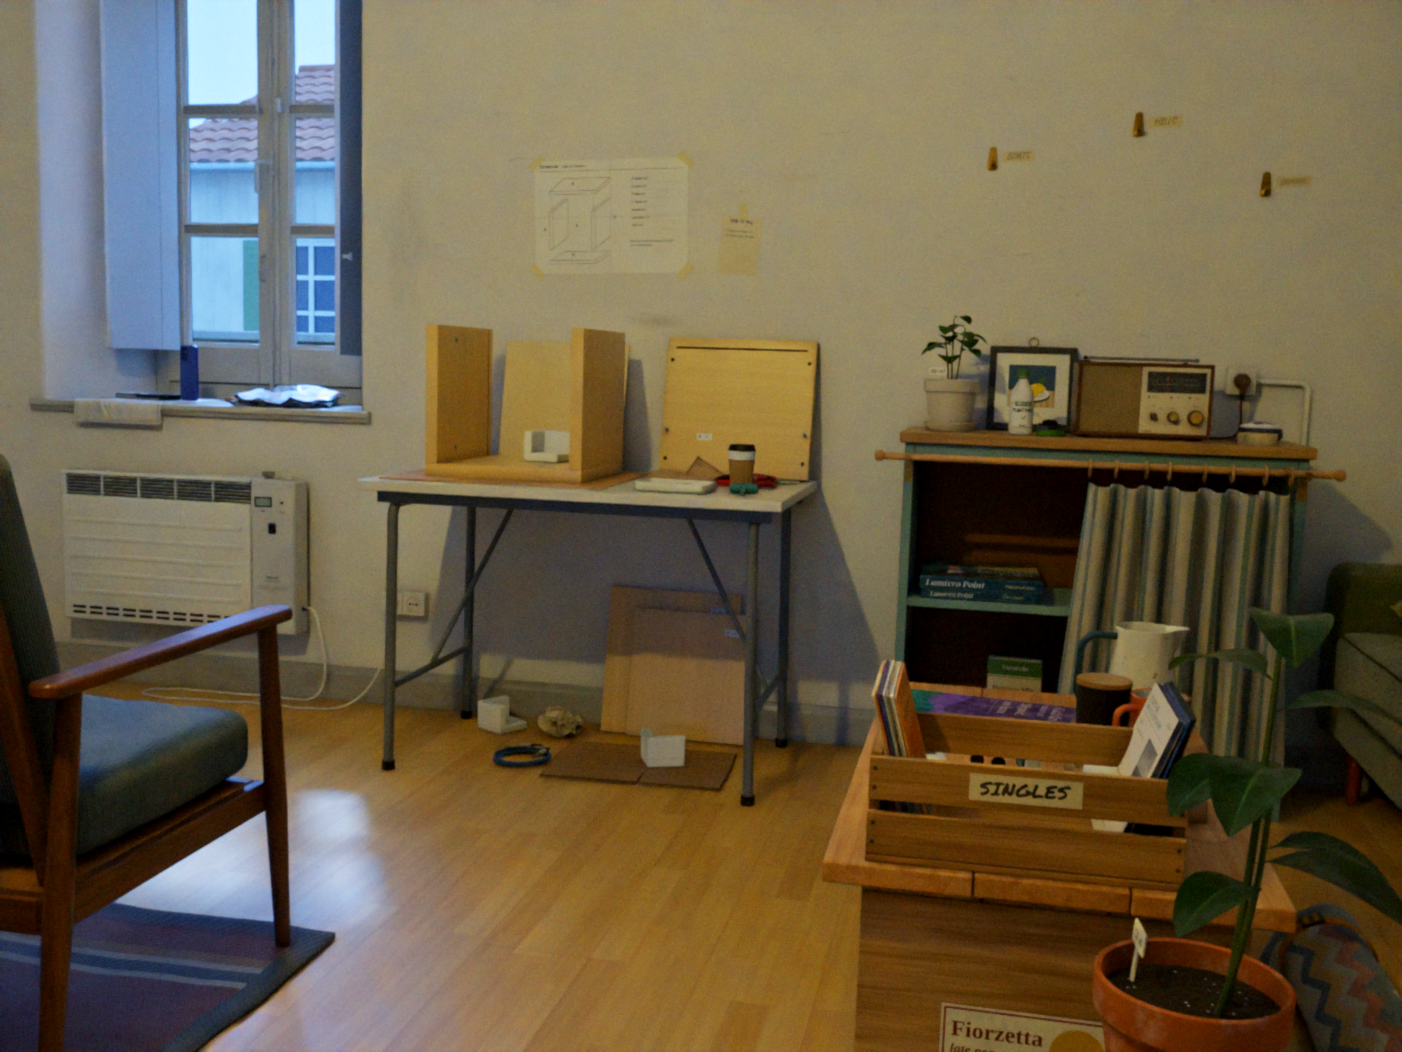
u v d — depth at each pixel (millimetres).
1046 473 3395
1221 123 3242
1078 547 3399
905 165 3410
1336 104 3184
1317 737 3353
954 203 3395
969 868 1499
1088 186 3322
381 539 3832
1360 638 3042
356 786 3135
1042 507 3407
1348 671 3005
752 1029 2046
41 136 3939
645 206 3562
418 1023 2032
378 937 2328
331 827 2859
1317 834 1179
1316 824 3075
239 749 2189
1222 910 1126
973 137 3367
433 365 3220
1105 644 3089
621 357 3455
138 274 4162
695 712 3593
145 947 2247
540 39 3573
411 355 3750
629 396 3630
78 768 1713
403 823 2897
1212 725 3081
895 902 1533
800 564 3582
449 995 2124
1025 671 3328
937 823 1500
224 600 3840
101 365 4206
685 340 3549
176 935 2290
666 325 3587
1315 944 2177
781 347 3495
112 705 2209
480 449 3517
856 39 3401
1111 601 3059
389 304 3747
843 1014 2102
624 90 3540
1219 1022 1173
